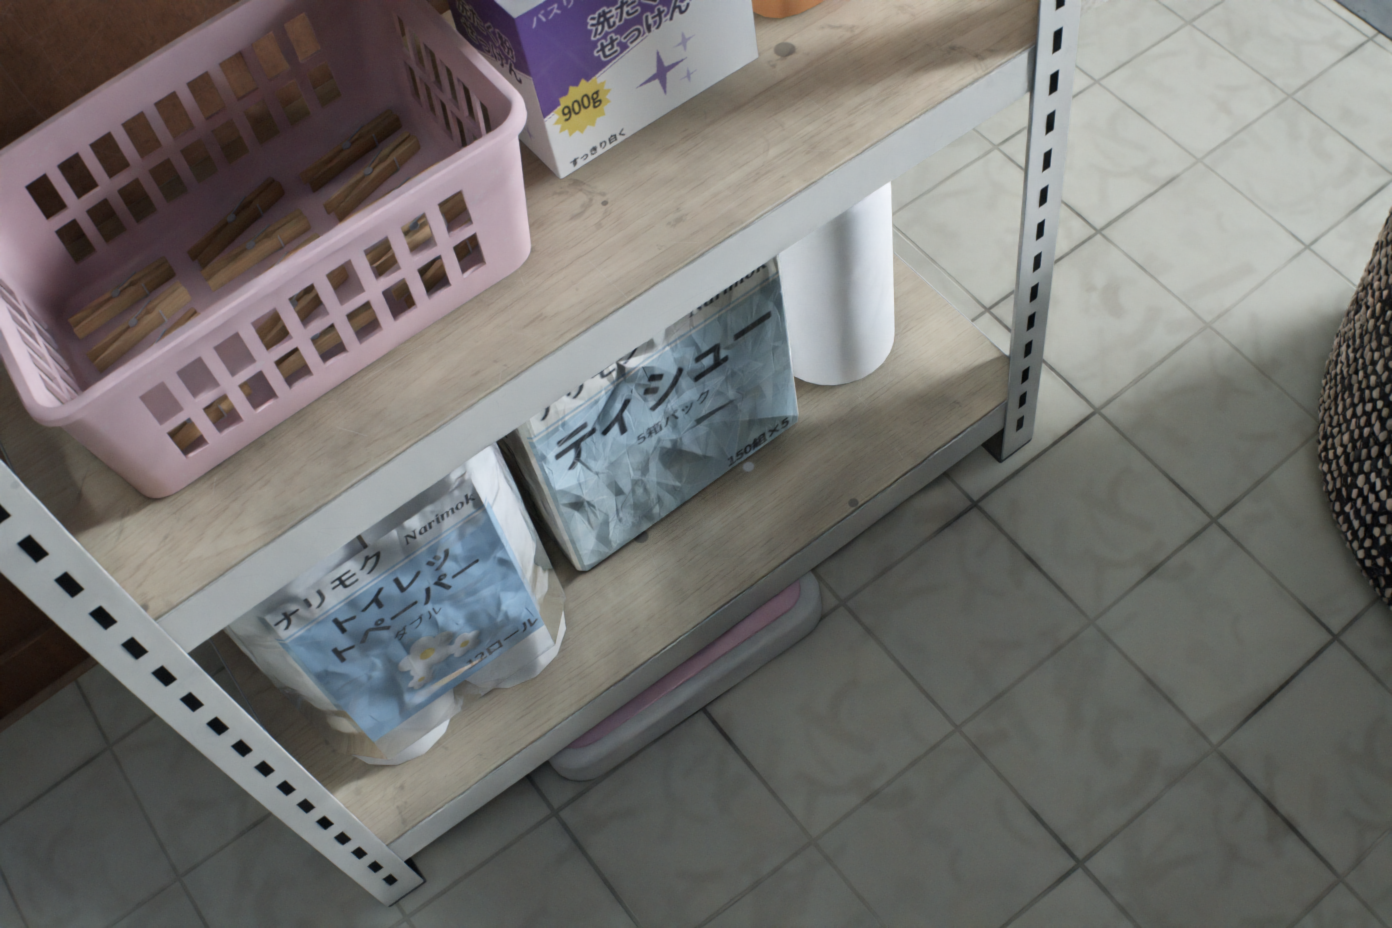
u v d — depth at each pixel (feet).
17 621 4.087
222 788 4.118
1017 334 3.850
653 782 4.007
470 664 3.580
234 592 2.578
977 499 4.348
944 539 4.293
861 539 4.322
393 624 3.250
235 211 2.907
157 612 2.499
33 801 4.148
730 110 2.956
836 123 2.908
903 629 4.162
